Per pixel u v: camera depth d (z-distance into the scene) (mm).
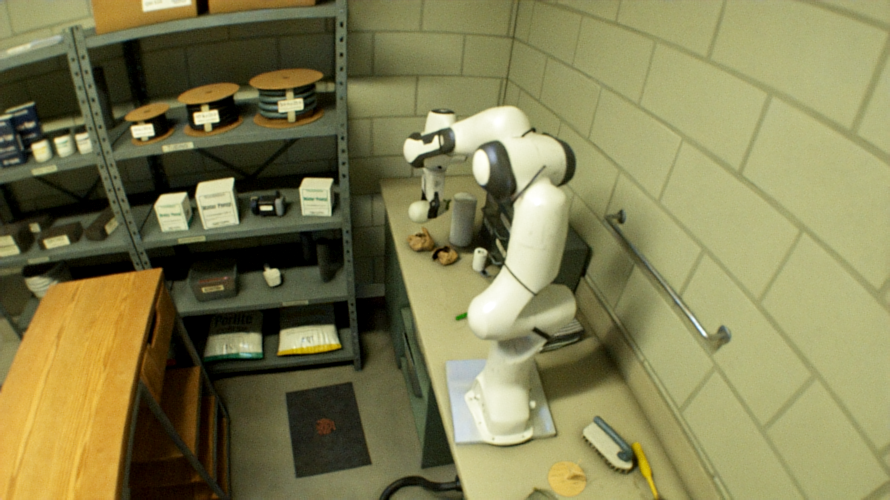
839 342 609
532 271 853
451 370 1253
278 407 2096
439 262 1657
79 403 917
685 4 847
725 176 856
